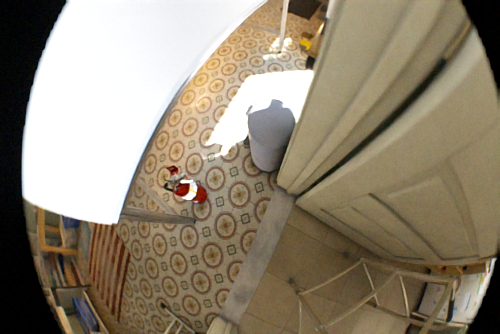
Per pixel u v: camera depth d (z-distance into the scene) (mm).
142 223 936
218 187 1028
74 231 747
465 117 58
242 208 1001
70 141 113
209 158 1076
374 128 266
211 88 1229
